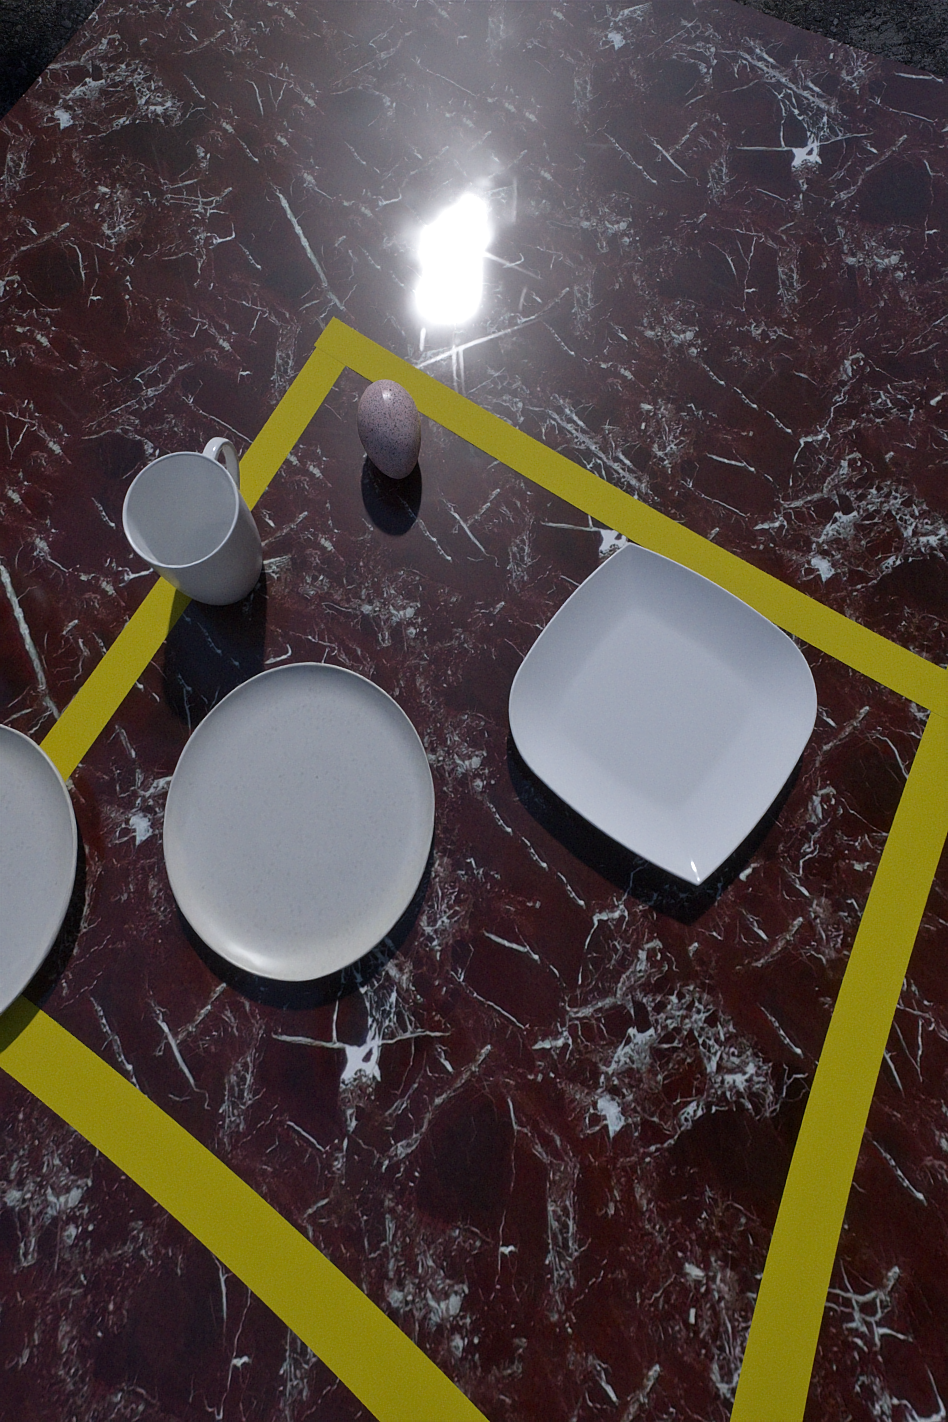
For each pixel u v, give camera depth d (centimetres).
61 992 44.2
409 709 49.3
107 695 49.7
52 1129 42.2
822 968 44.3
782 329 58.3
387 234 61.6
